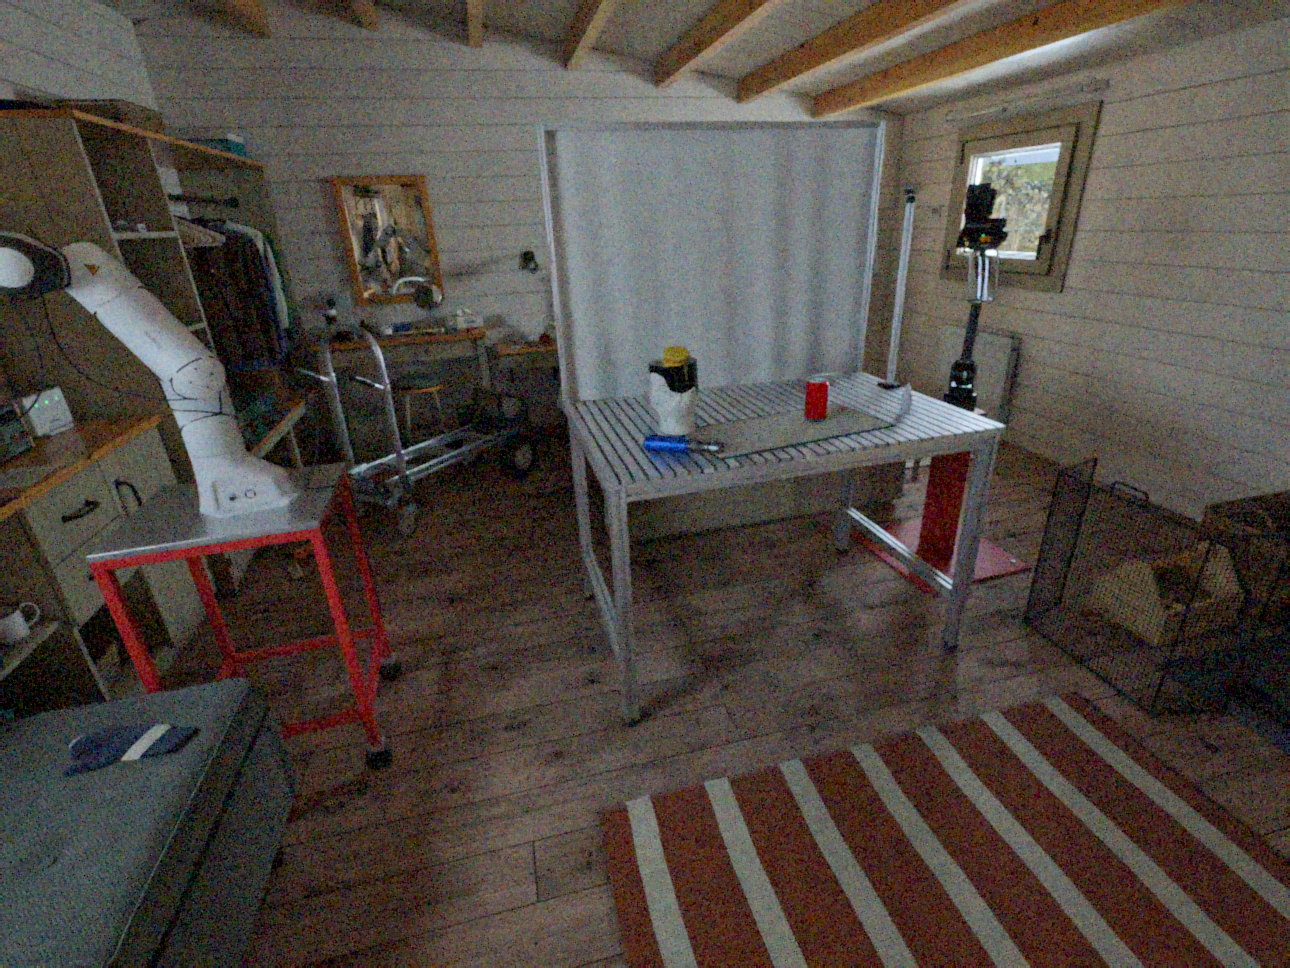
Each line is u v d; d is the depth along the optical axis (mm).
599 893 1372
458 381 4281
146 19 3223
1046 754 1661
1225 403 2645
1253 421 2555
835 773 1628
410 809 1589
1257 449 2554
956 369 2323
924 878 1369
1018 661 2009
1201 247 2657
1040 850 1417
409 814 1576
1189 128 2642
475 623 2318
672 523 2818
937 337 4321
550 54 3708
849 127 2056
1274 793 1532
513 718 1867
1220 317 2622
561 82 3774
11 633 1570
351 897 1386
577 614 2345
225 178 3531
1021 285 3559
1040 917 1285
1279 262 2402
